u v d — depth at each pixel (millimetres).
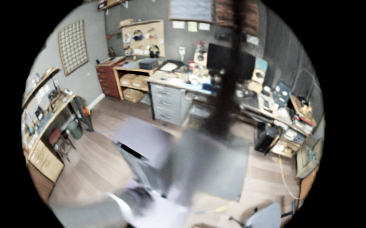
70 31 1022
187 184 193
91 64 1969
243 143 1772
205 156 114
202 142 103
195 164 133
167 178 400
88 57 1814
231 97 69
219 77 65
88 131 1953
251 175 1406
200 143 106
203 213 1143
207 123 93
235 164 1550
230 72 59
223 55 55
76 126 1696
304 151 1071
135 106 2361
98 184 1342
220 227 984
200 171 139
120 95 2424
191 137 115
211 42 55
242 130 102
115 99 2543
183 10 1169
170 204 458
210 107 82
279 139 1353
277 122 1117
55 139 1208
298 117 1027
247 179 1376
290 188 1072
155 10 1314
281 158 1497
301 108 877
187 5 1084
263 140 1452
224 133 91
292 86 1132
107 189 1314
